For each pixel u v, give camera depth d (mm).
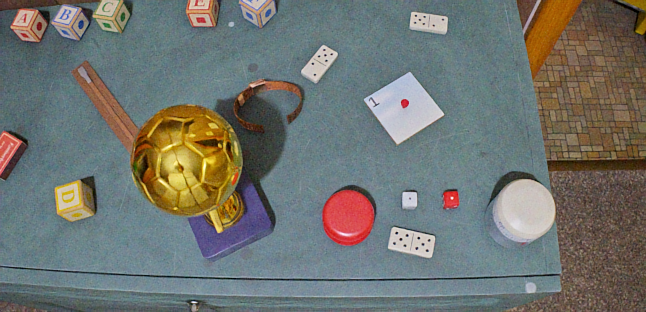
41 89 648
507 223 490
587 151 1462
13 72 662
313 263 542
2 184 597
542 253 530
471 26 647
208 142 380
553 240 535
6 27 695
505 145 581
